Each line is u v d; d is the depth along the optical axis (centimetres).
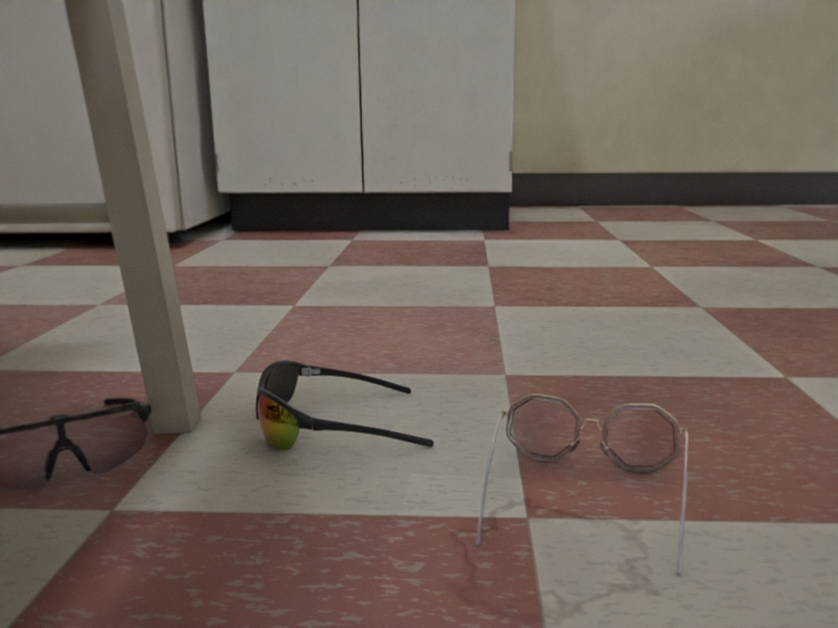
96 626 42.6
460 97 169.4
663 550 49.5
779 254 151.1
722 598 44.6
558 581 46.4
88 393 78.6
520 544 50.4
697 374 82.6
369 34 166.9
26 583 46.6
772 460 62.1
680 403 74.4
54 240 176.2
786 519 53.1
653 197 231.4
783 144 225.8
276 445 64.4
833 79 220.3
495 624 42.5
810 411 72.2
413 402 75.3
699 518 53.4
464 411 72.9
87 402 76.1
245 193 186.8
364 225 187.4
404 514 54.3
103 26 59.3
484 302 114.9
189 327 102.7
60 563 48.7
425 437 67.1
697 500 55.8
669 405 74.0
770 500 55.8
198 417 70.9
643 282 127.4
